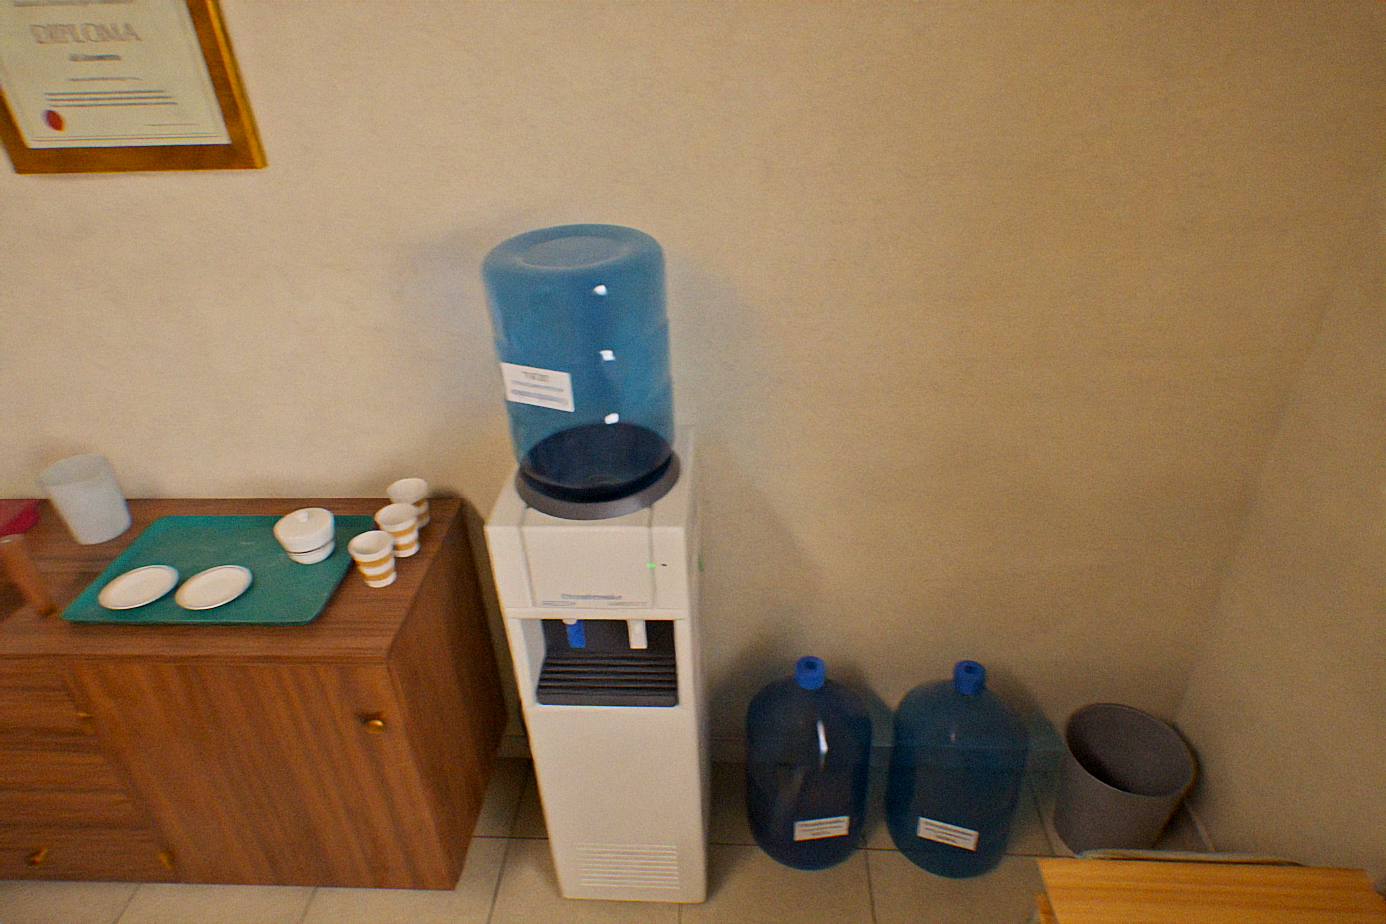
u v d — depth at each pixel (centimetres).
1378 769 134.4
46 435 177.0
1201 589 177.9
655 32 130.3
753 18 128.4
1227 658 175.8
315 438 173.0
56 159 144.3
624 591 138.1
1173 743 183.5
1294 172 134.9
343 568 156.9
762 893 185.6
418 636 153.2
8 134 142.7
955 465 166.4
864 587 183.7
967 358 154.6
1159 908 110.1
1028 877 186.1
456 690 172.6
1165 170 135.9
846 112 134.4
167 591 153.8
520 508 137.4
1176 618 182.3
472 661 182.3
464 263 151.5
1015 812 199.2
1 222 153.5
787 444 166.4
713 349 156.9
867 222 143.0
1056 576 178.7
